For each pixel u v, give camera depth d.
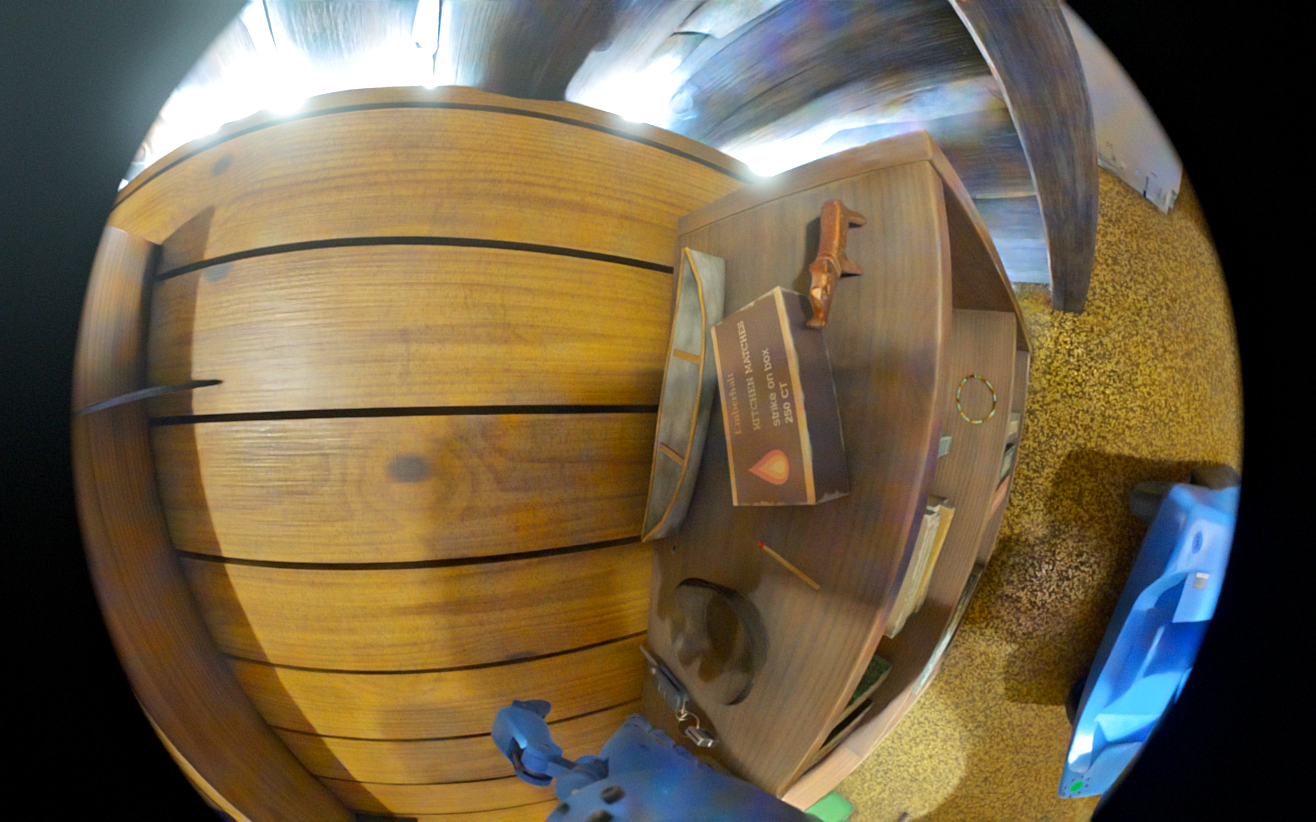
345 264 0.196
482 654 0.306
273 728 0.153
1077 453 0.411
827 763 0.449
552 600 0.336
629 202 0.303
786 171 0.205
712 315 0.257
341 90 0.136
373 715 0.242
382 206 0.200
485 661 0.308
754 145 0.331
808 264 0.201
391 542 0.251
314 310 0.190
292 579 0.198
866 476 0.175
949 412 0.404
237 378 0.156
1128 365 0.272
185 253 0.087
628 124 0.282
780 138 0.315
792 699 0.206
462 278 0.249
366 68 0.140
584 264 0.295
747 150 0.345
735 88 0.237
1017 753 0.316
